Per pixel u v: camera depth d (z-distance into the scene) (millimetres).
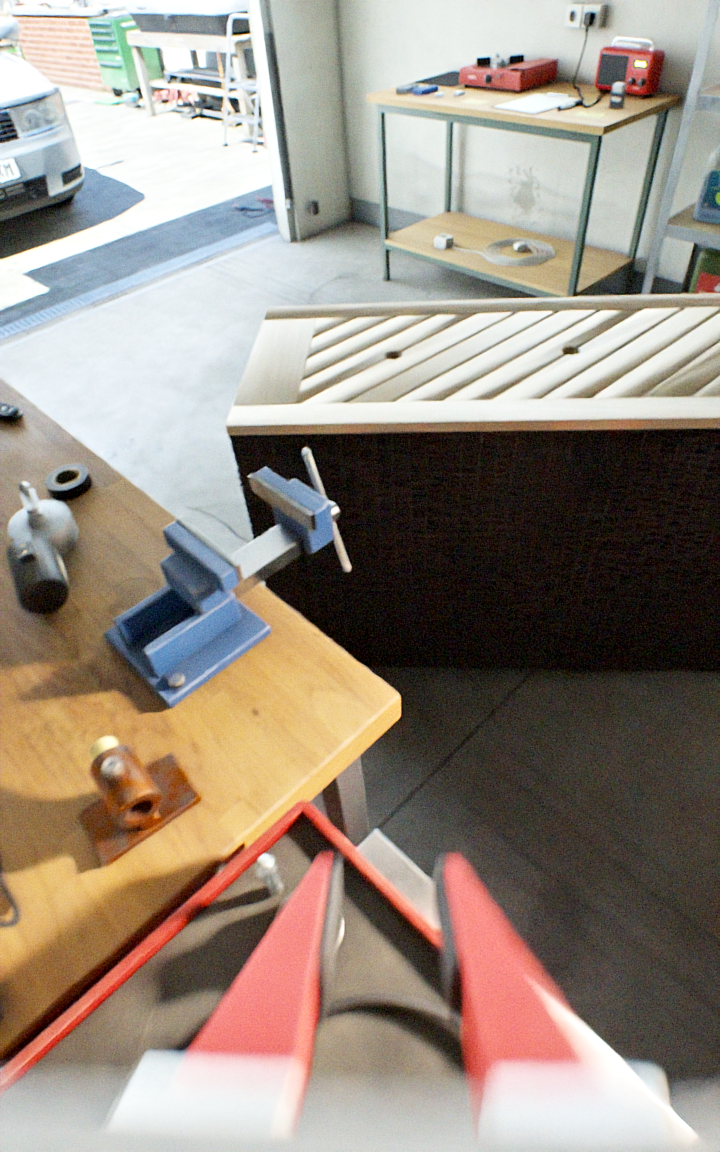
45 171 4139
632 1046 1172
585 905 1344
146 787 562
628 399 1208
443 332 1437
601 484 1278
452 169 3535
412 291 3445
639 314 1437
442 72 3271
